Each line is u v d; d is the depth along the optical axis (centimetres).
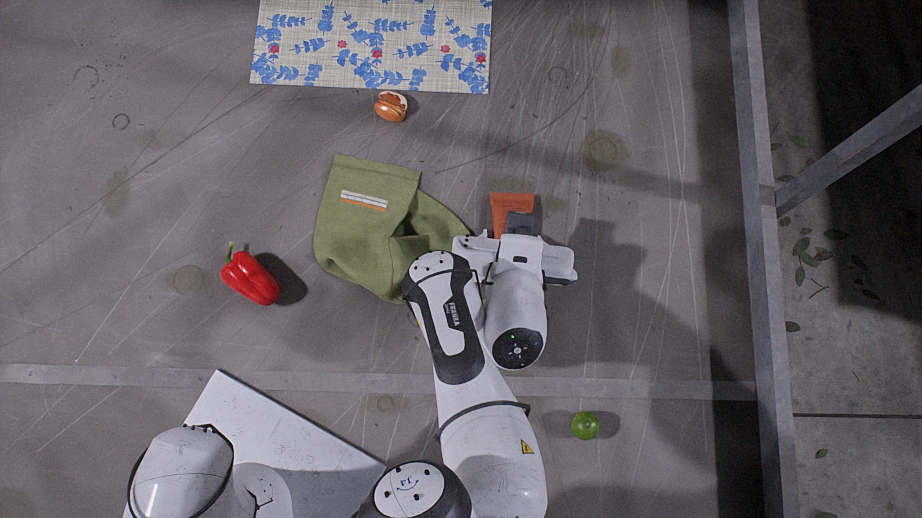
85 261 126.0
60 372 121.4
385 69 134.3
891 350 193.7
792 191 115.6
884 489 185.4
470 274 101.0
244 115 132.4
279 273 125.6
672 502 117.0
